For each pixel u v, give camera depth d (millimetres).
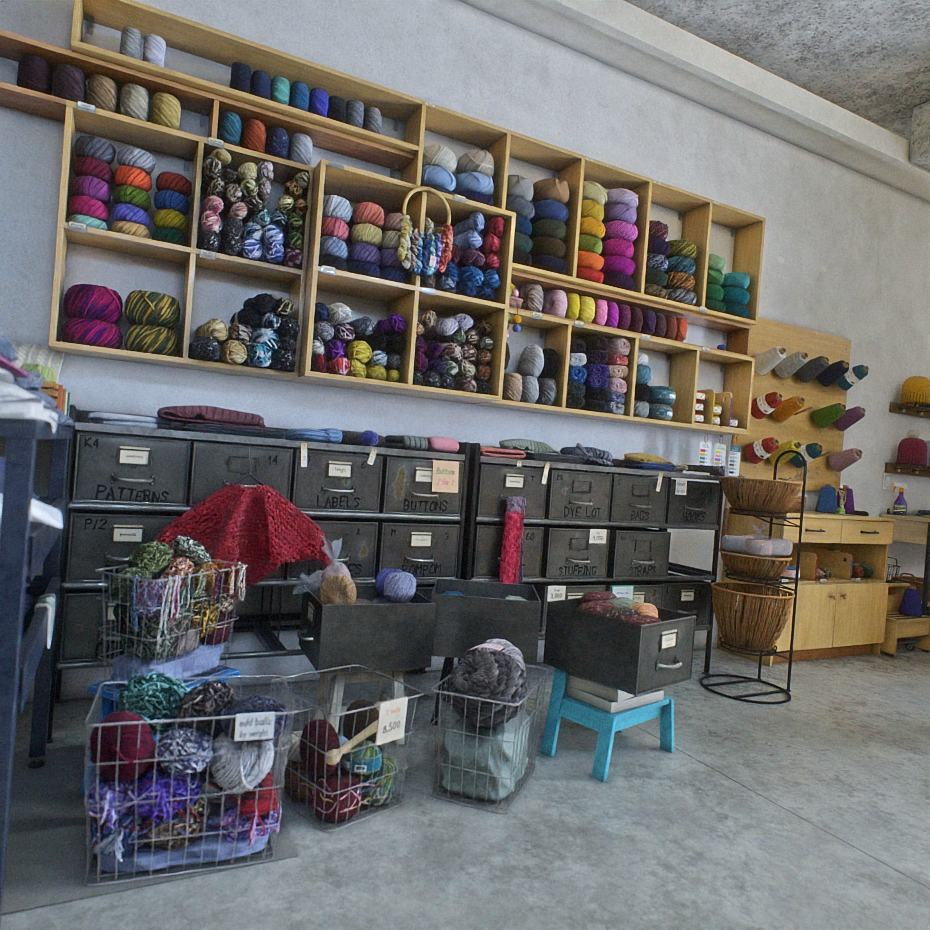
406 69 3044
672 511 3345
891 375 4778
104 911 1411
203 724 1608
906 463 4654
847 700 3242
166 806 1520
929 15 3442
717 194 3945
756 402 4009
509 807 1965
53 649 2156
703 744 2560
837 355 4452
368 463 2609
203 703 1611
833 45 3729
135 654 1824
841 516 3938
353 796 1820
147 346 2442
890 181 4622
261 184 2548
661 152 3740
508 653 2238
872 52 3762
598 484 3125
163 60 2453
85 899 1443
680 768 2330
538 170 3381
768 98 3669
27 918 1374
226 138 2573
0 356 1240
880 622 4167
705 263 3654
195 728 1608
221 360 2560
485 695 1962
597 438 3614
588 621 2277
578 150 3487
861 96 4185
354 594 2244
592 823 1918
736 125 3994
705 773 2305
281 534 2378
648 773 2271
